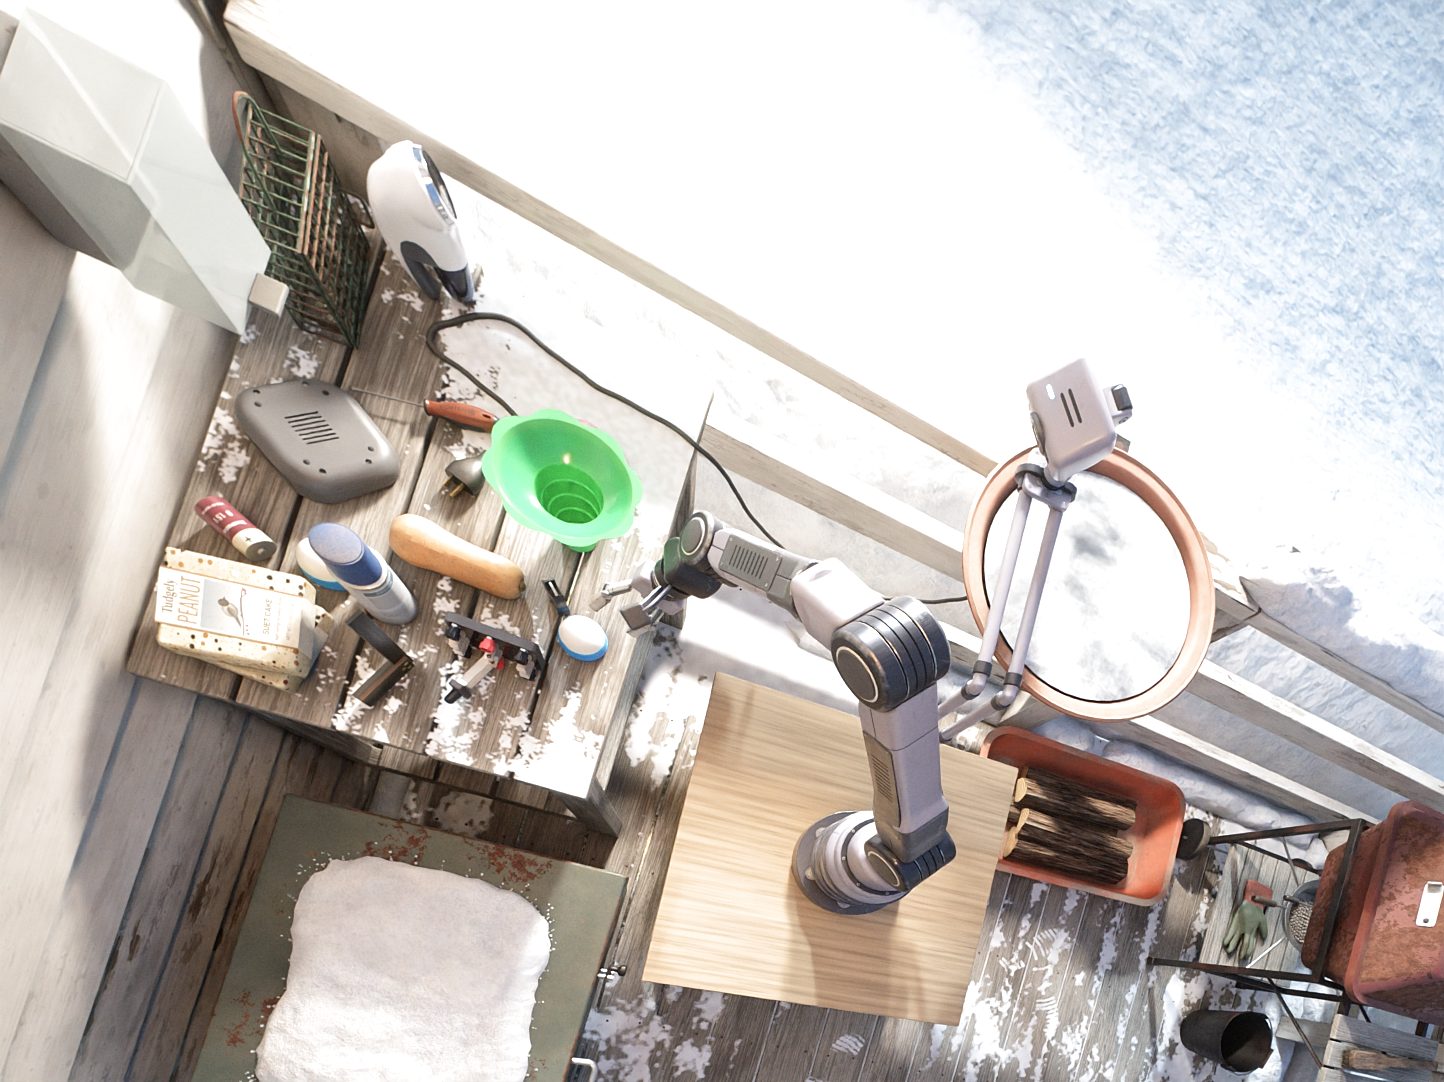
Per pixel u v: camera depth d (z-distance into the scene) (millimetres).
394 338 795
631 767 1617
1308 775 2170
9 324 552
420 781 1464
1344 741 1638
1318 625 1153
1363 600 1155
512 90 708
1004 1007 2045
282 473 744
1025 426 954
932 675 591
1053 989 2107
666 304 1194
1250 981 2140
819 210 1132
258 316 750
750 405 1300
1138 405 1376
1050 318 1257
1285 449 1732
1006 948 2035
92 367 627
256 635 720
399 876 978
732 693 1146
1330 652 1206
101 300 618
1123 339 1340
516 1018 1047
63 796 724
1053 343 1270
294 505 774
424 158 675
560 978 1079
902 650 558
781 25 1252
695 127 1078
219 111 667
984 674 839
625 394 887
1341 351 1971
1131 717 966
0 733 642
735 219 796
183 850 922
